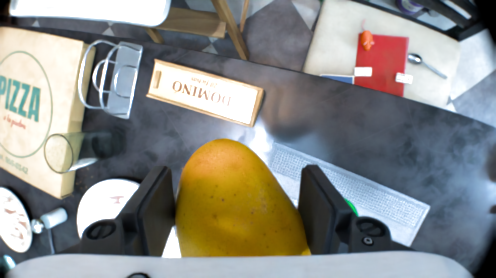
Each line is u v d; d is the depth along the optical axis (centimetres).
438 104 63.1
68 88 44.2
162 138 47.1
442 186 40.0
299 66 112.4
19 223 56.5
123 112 47.3
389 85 64.5
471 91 100.6
